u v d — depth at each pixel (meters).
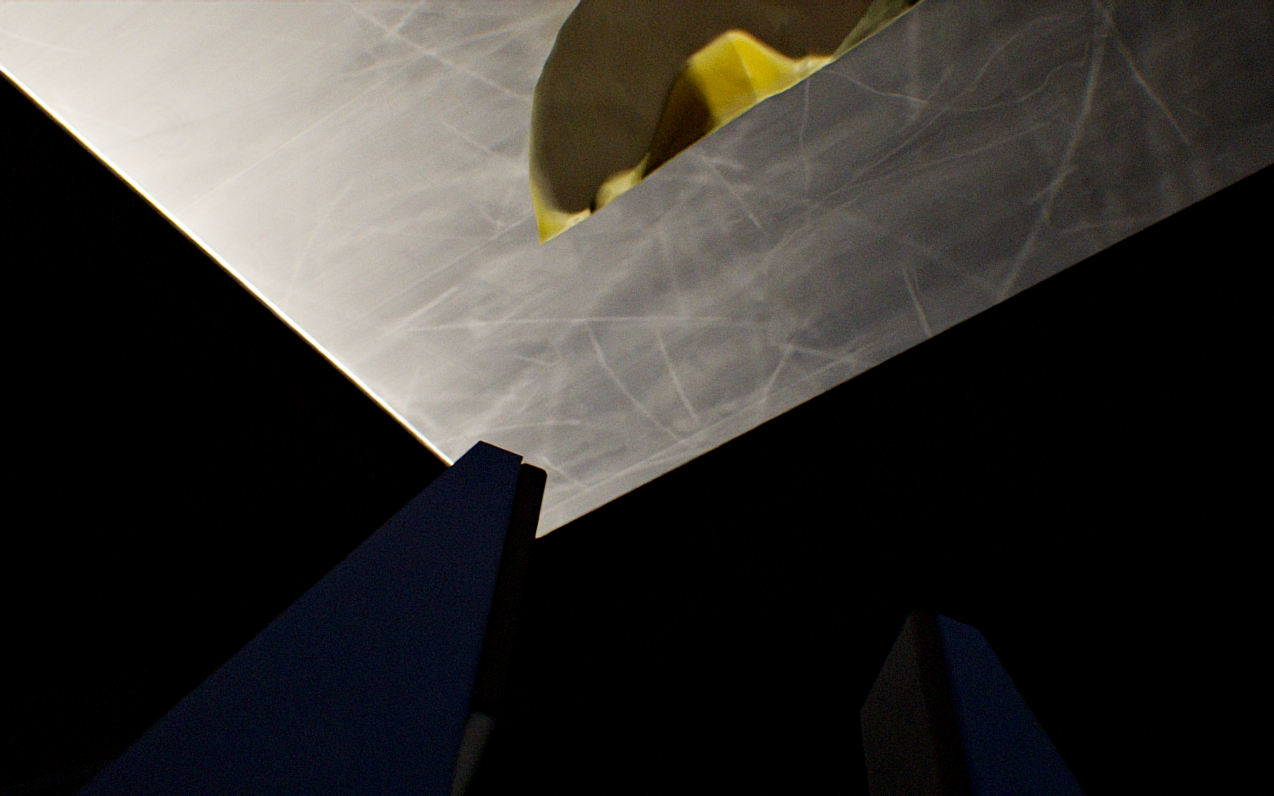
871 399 1.621
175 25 0.315
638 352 0.362
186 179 0.335
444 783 0.099
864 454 1.663
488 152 0.332
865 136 0.330
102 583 1.766
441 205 0.339
